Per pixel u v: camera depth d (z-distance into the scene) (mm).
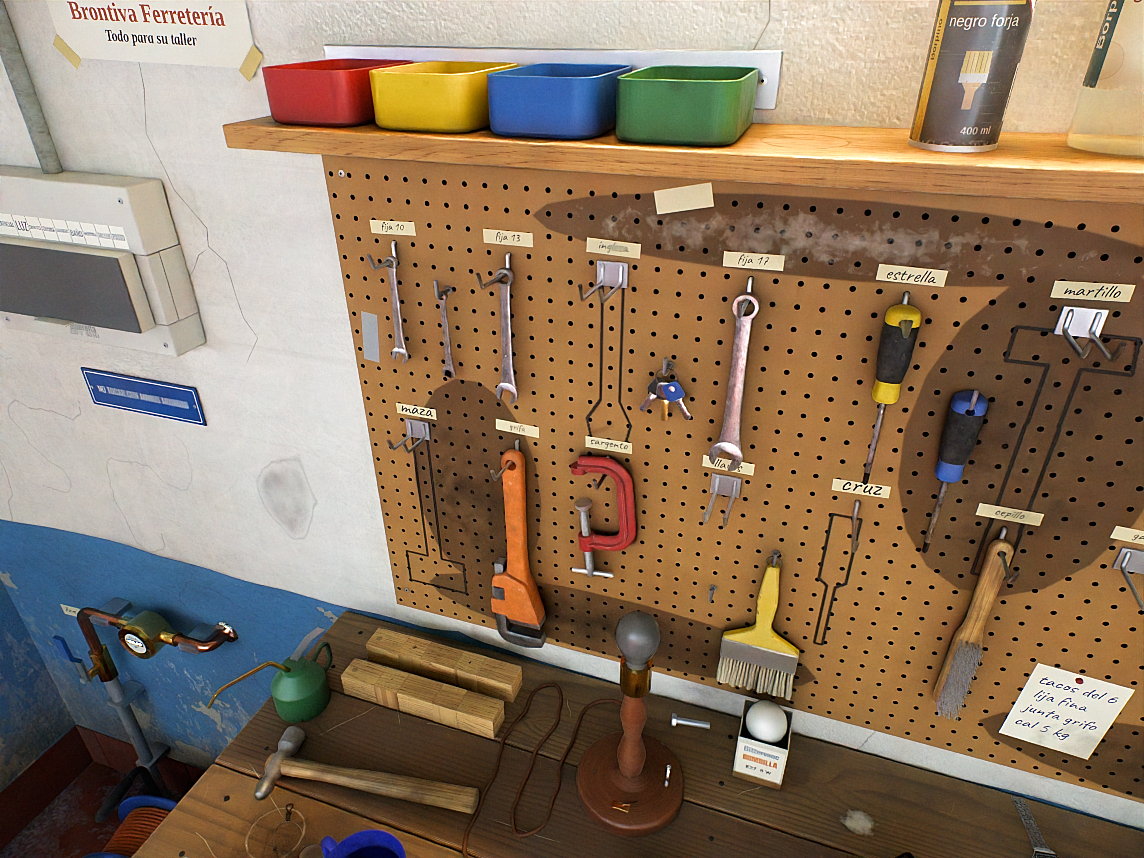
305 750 1092
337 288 1005
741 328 796
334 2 818
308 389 1114
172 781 1951
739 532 948
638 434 927
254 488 1269
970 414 751
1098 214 657
